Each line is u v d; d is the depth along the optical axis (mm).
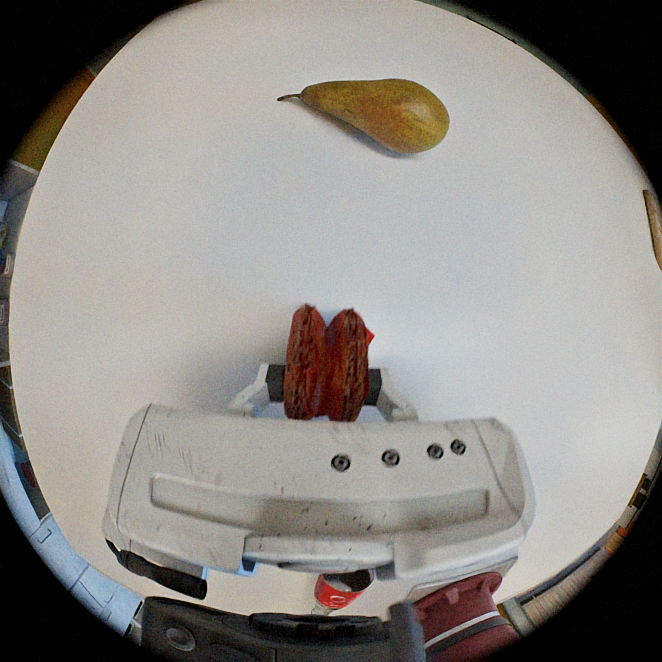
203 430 114
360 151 217
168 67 190
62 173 196
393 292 229
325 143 215
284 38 195
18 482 394
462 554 63
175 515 80
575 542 298
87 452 230
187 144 208
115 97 188
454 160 220
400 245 226
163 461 98
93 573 643
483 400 241
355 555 66
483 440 112
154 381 227
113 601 651
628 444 278
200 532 76
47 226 203
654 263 247
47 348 217
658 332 262
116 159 203
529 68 202
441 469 102
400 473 102
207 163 212
